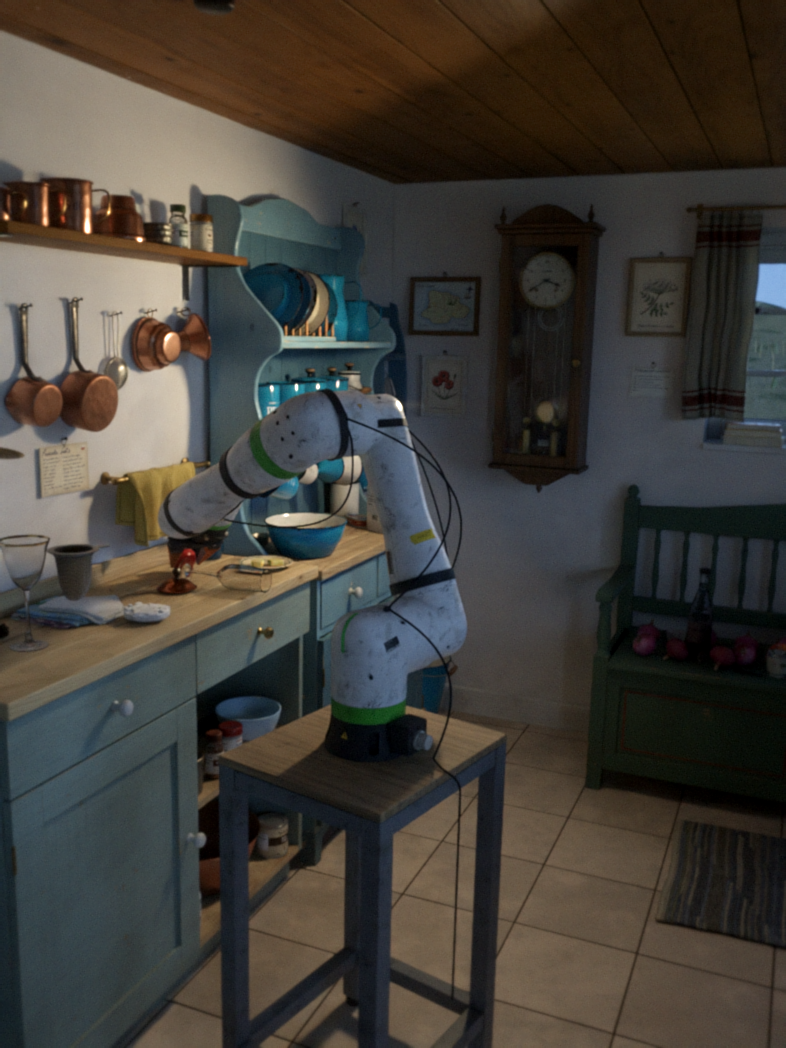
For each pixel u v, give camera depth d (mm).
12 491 1983
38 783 1625
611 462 3449
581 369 3283
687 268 3231
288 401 1745
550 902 2544
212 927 2240
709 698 2997
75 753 1705
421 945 2353
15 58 1886
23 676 1641
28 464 2017
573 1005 2152
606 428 3435
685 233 3229
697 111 2366
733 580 3353
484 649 3757
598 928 2436
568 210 3364
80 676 1670
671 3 1618
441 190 3526
